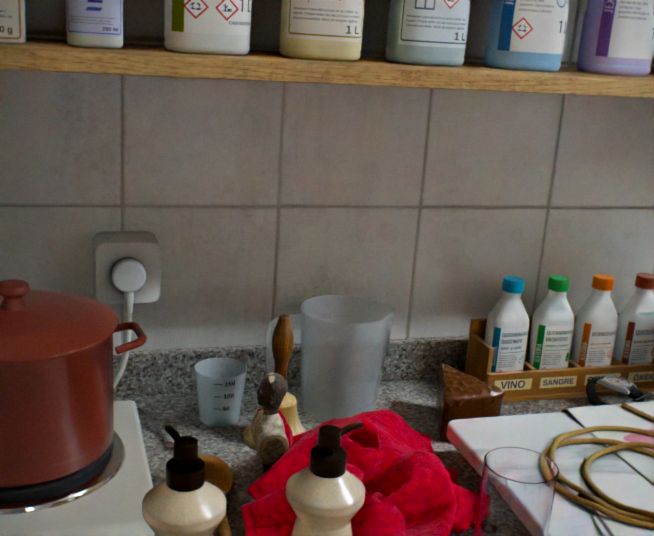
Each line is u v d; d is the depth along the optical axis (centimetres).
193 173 112.4
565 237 131.0
